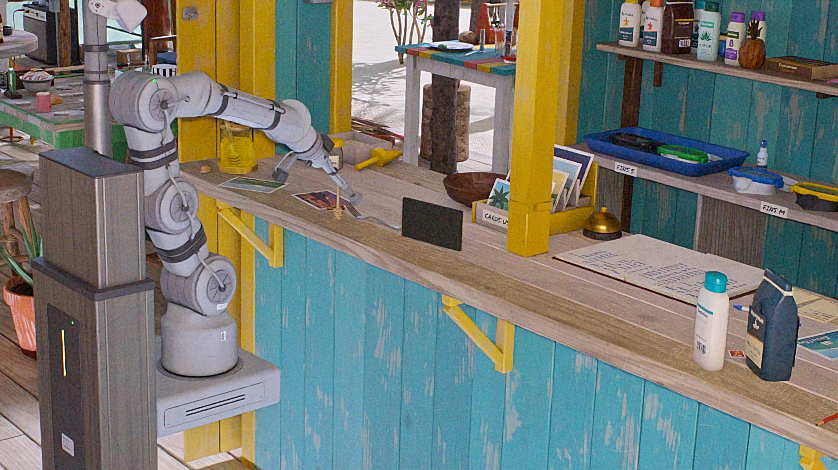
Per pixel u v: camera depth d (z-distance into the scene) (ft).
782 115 13.551
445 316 10.156
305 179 11.262
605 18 14.500
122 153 21.576
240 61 11.797
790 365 7.367
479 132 27.570
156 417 8.360
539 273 9.055
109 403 8.104
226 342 8.789
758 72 12.789
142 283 8.057
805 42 13.214
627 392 8.813
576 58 14.261
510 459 9.830
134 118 8.005
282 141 9.114
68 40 29.388
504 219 9.897
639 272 9.046
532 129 9.123
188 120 11.790
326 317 11.390
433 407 10.461
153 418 8.342
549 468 9.521
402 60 35.287
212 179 11.162
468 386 10.075
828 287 13.450
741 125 13.959
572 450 9.309
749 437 8.100
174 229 8.351
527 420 9.619
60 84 18.072
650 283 8.789
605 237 9.832
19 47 21.363
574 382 9.189
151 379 8.264
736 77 13.914
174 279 8.674
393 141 24.311
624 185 15.138
